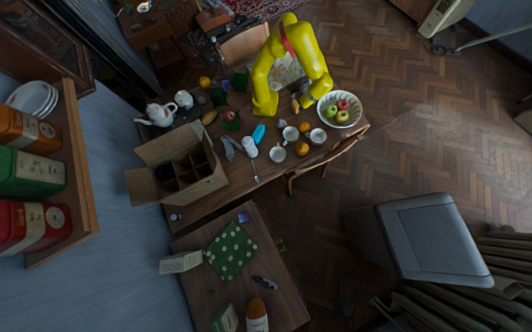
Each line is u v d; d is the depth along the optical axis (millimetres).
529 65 1710
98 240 558
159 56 2058
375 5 2234
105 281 519
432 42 1939
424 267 742
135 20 1686
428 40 1983
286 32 566
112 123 916
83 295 455
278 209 1580
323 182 1613
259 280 731
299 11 2341
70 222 402
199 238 818
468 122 1648
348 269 1384
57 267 436
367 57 1996
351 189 1569
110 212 647
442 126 1661
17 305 352
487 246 1104
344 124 928
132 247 659
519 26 1559
